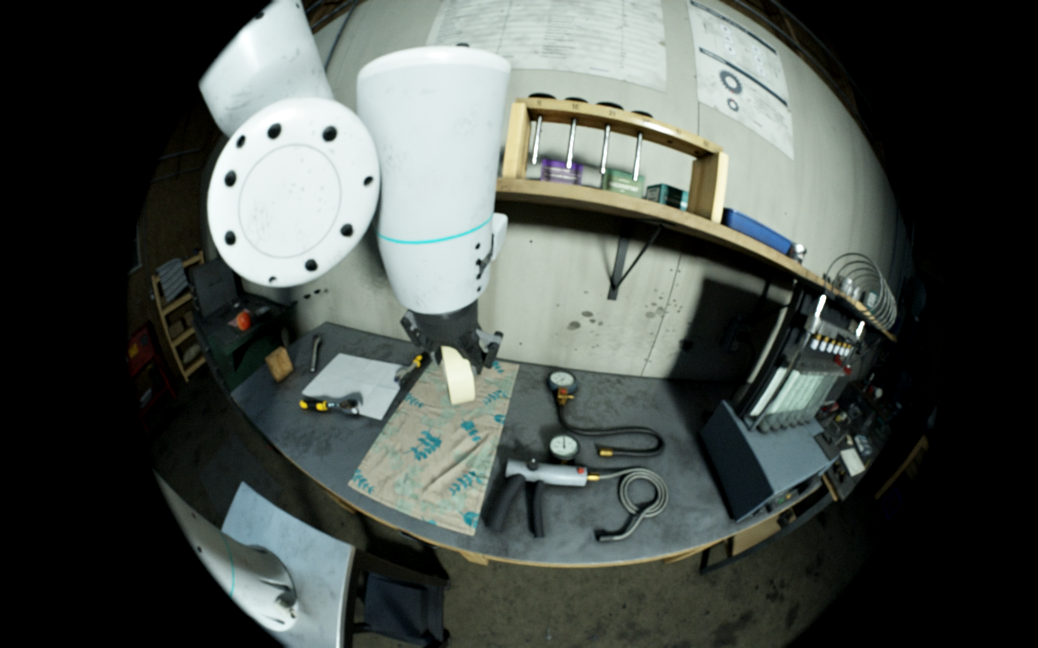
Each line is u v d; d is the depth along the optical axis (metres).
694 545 0.227
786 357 0.284
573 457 0.405
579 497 0.350
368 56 0.303
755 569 0.376
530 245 0.583
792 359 0.259
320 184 0.064
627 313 0.636
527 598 0.532
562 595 0.551
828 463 0.177
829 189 0.313
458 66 0.063
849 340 0.174
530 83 0.395
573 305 0.641
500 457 0.418
